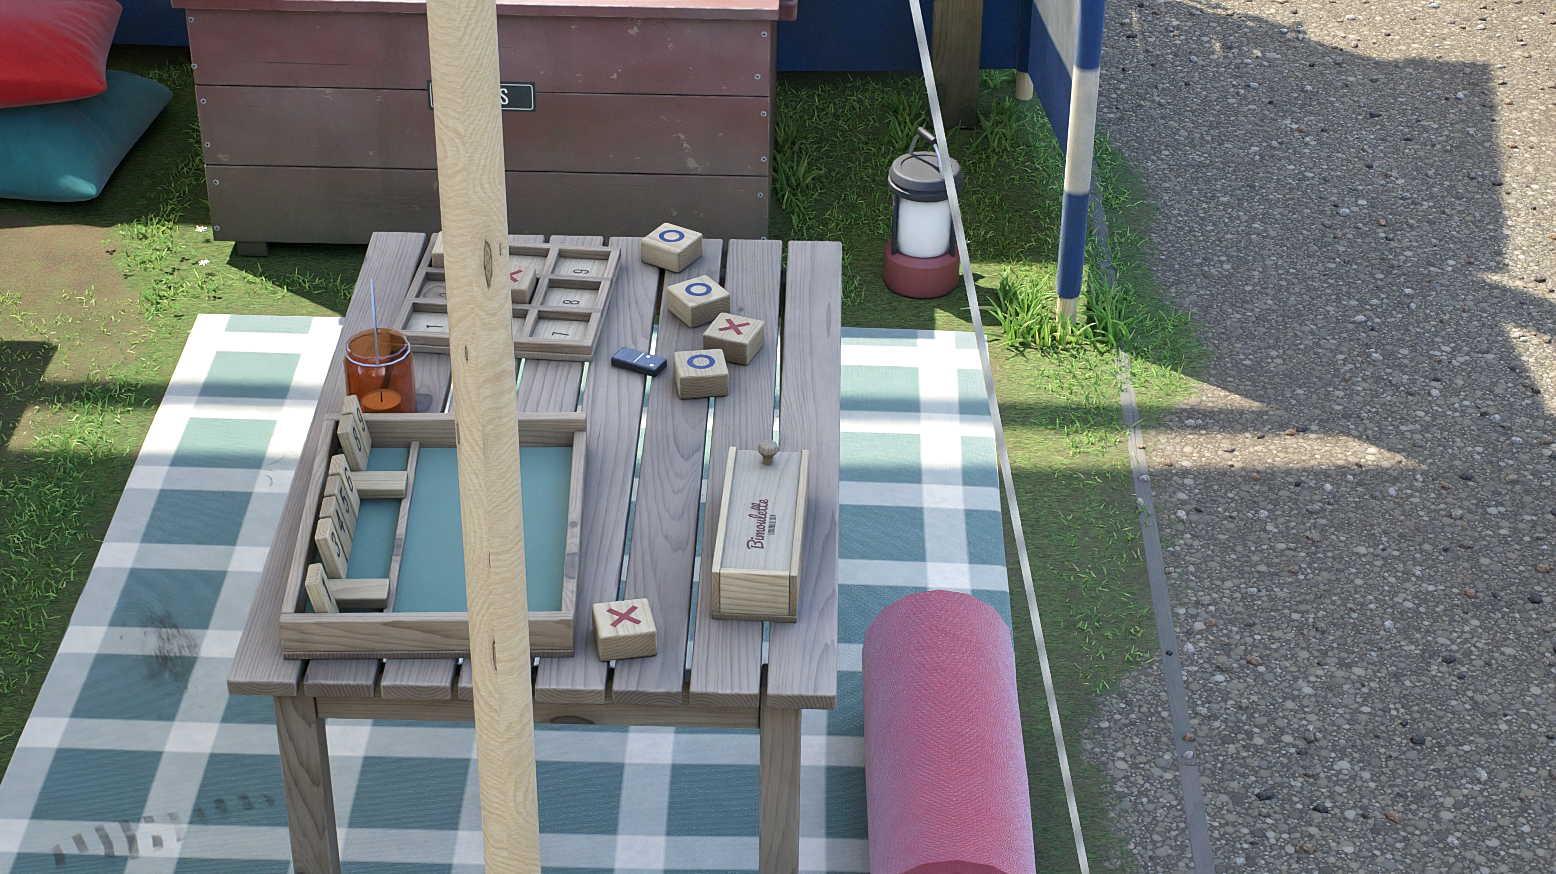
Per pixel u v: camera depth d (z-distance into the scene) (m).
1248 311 3.681
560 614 2.232
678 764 2.841
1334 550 3.195
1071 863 2.719
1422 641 3.043
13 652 3.004
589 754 2.854
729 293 2.781
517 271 2.741
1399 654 3.022
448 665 2.240
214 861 2.706
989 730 2.651
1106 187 3.994
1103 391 3.499
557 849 2.725
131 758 2.843
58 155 3.869
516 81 3.613
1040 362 3.560
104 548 3.172
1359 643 3.038
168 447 3.359
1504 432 3.422
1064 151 3.969
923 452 3.364
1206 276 3.764
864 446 3.375
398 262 2.832
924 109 4.218
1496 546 3.205
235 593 3.097
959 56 4.086
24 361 3.541
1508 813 2.791
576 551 2.334
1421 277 3.767
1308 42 4.447
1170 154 4.090
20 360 3.543
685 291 2.728
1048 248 3.826
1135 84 4.302
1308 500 3.285
